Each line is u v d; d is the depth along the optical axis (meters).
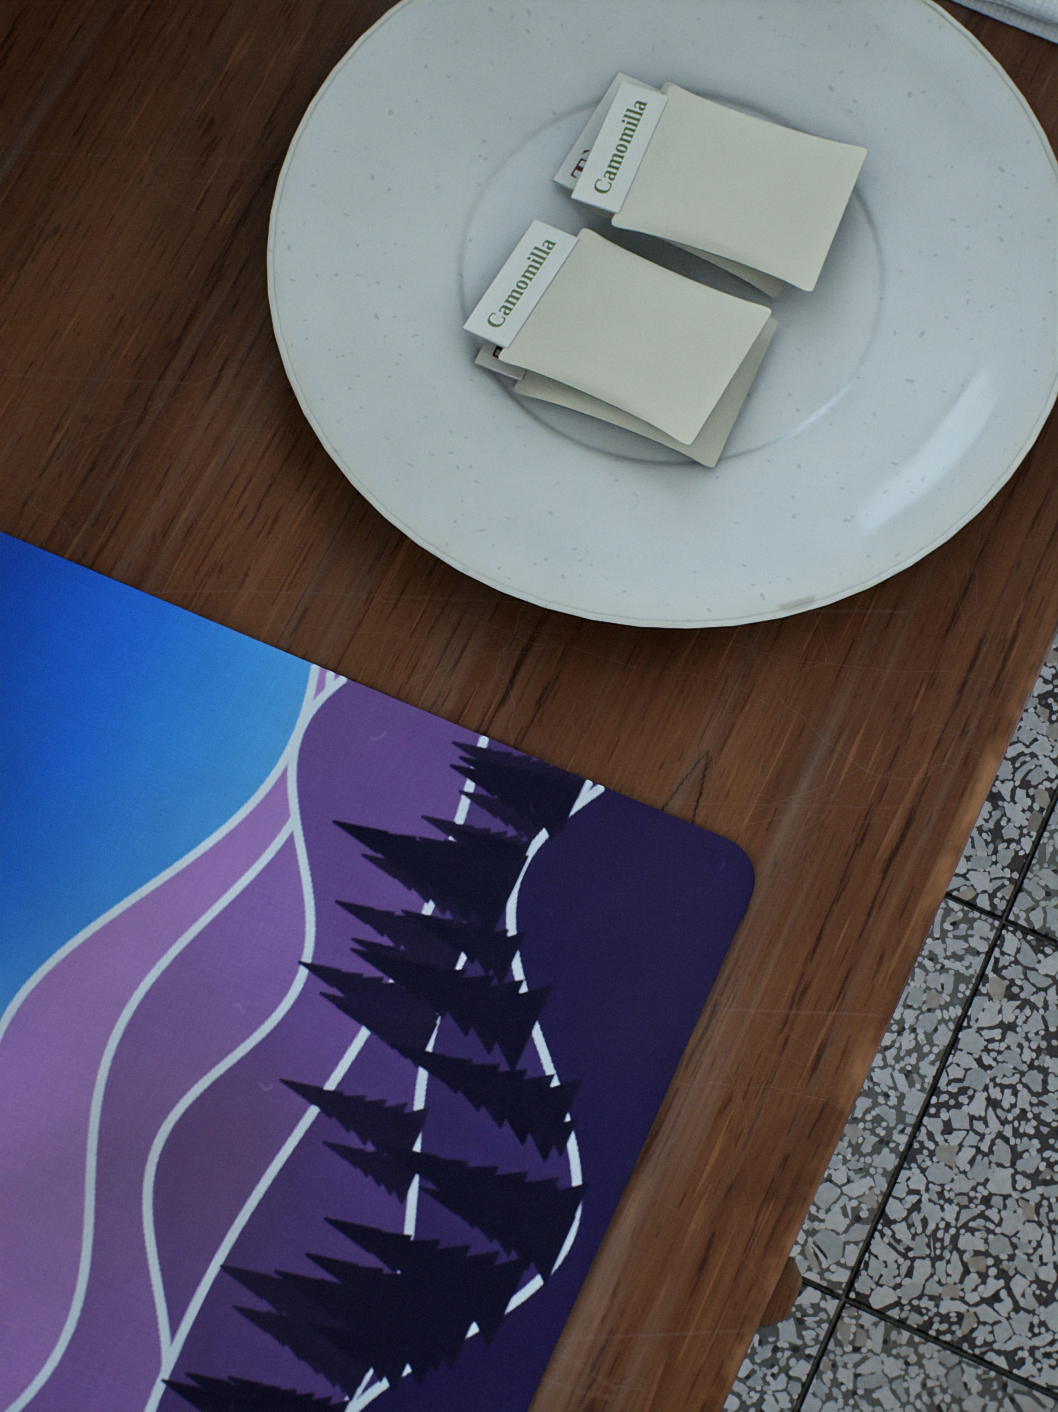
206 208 0.739
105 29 0.759
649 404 0.695
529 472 0.700
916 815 0.678
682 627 0.675
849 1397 1.503
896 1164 1.549
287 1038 0.656
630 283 0.709
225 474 0.711
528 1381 0.628
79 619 0.695
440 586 0.700
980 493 0.688
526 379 0.709
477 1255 0.638
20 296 0.729
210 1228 0.640
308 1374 0.628
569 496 0.697
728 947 0.665
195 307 0.728
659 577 0.682
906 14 0.739
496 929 0.666
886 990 0.663
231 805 0.677
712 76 0.744
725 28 0.746
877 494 0.693
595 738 0.685
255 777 0.680
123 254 0.734
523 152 0.737
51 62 0.755
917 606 0.698
